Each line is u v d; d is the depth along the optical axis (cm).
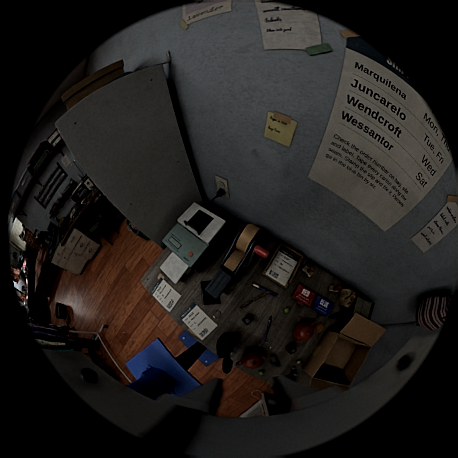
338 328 43.3
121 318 116.7
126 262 155.6
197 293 57.3
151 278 60.6
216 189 69.1
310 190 36.4
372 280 40.1
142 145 33.8
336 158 23.9
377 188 20.4
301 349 41.7
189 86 26.9
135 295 134.0
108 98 14.0
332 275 60.2
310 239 52.8
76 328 87.6
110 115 18.3
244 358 38.6
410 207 14.5
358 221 30.9
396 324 38.5
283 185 41.9
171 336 112.7
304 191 38.2
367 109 10.6
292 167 34.6
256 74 17.8
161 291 57.4
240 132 35.0
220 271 54.6
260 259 63.7
